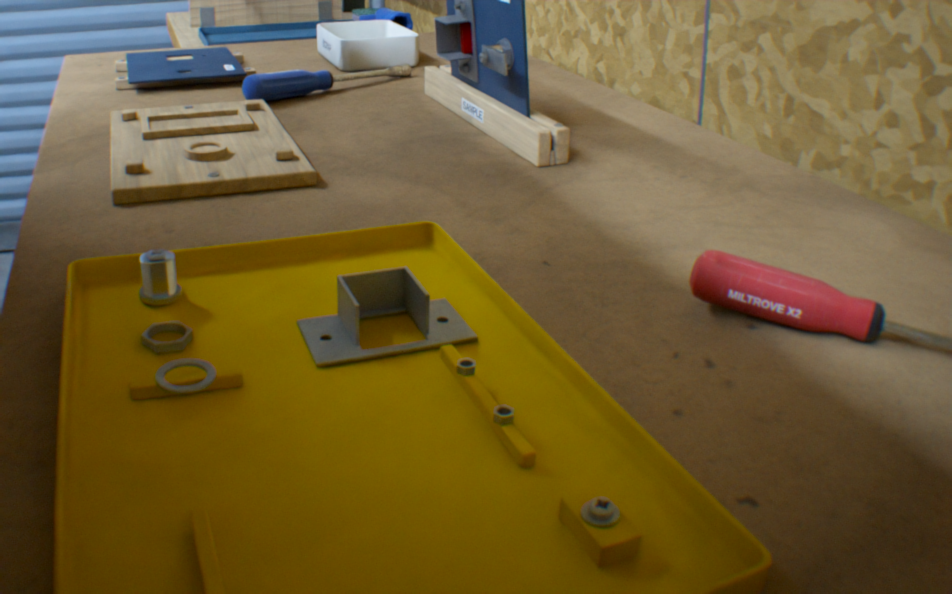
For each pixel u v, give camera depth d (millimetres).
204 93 924
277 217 578
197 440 330
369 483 305
